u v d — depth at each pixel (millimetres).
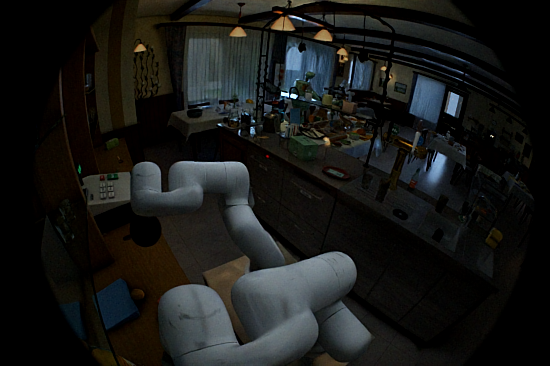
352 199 1304
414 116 7843
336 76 6939
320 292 257
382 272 1301
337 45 6195
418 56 4011
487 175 2194
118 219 845
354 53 6630
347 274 294
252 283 235
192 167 470
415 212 1216
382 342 1266
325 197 1493
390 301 1303
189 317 163
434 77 6502
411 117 7963
